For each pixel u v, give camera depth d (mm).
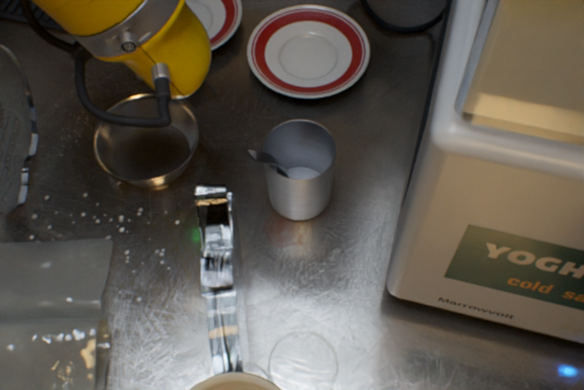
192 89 431
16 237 544
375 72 627
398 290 479
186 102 611
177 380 485
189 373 487
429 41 645
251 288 520
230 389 406
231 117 602
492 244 386
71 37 653
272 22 640
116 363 492
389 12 665
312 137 531
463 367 487
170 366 490
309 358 492
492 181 334
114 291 520
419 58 634
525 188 331
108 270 529
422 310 509
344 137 590
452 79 335
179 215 553
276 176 495
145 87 621
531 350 493
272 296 516
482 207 356
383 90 616
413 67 629
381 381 483
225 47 644
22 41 651
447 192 353
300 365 489
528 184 328
